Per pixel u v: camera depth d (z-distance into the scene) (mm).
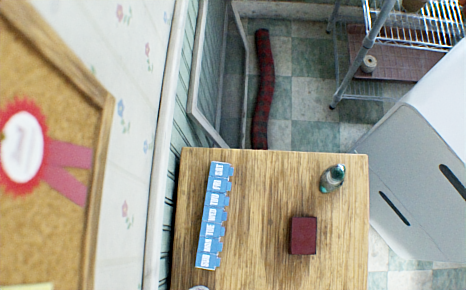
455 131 686
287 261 705
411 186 942
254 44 1735
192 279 701
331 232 718
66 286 305
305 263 703
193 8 883
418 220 1039
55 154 287
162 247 687
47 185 277
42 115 260
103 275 414
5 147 215
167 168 653
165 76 666
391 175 1009
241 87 1675
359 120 1617
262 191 744
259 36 1670
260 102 1579
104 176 383
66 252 309
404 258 1384
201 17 939
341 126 1611
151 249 584
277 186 746
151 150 620
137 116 535
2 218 216
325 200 735
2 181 212
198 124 951
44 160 267
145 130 580
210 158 766
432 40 1541
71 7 307
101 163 374
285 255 709
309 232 669
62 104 297
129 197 513
